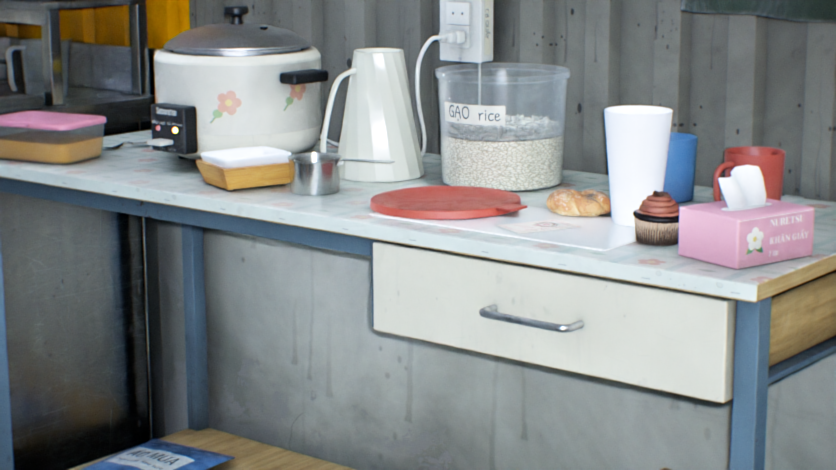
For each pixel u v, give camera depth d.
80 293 3.080
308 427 3.085
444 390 2.857
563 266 1.984
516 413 2.764
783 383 2.436
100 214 3.094
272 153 2.485
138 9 3.103
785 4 2.223
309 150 2.793
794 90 2.372
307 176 2.364
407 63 2.791
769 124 2.406
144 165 2.643
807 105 2.339
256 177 2.421
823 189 2.345
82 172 2.579
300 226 2.254
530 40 2.623
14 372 2.981
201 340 3.176
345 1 2.856
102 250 3.109
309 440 3.089
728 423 2.506
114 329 3.157
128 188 2.467
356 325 2.964
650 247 2.016
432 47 2.779
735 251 1.890
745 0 2.269
